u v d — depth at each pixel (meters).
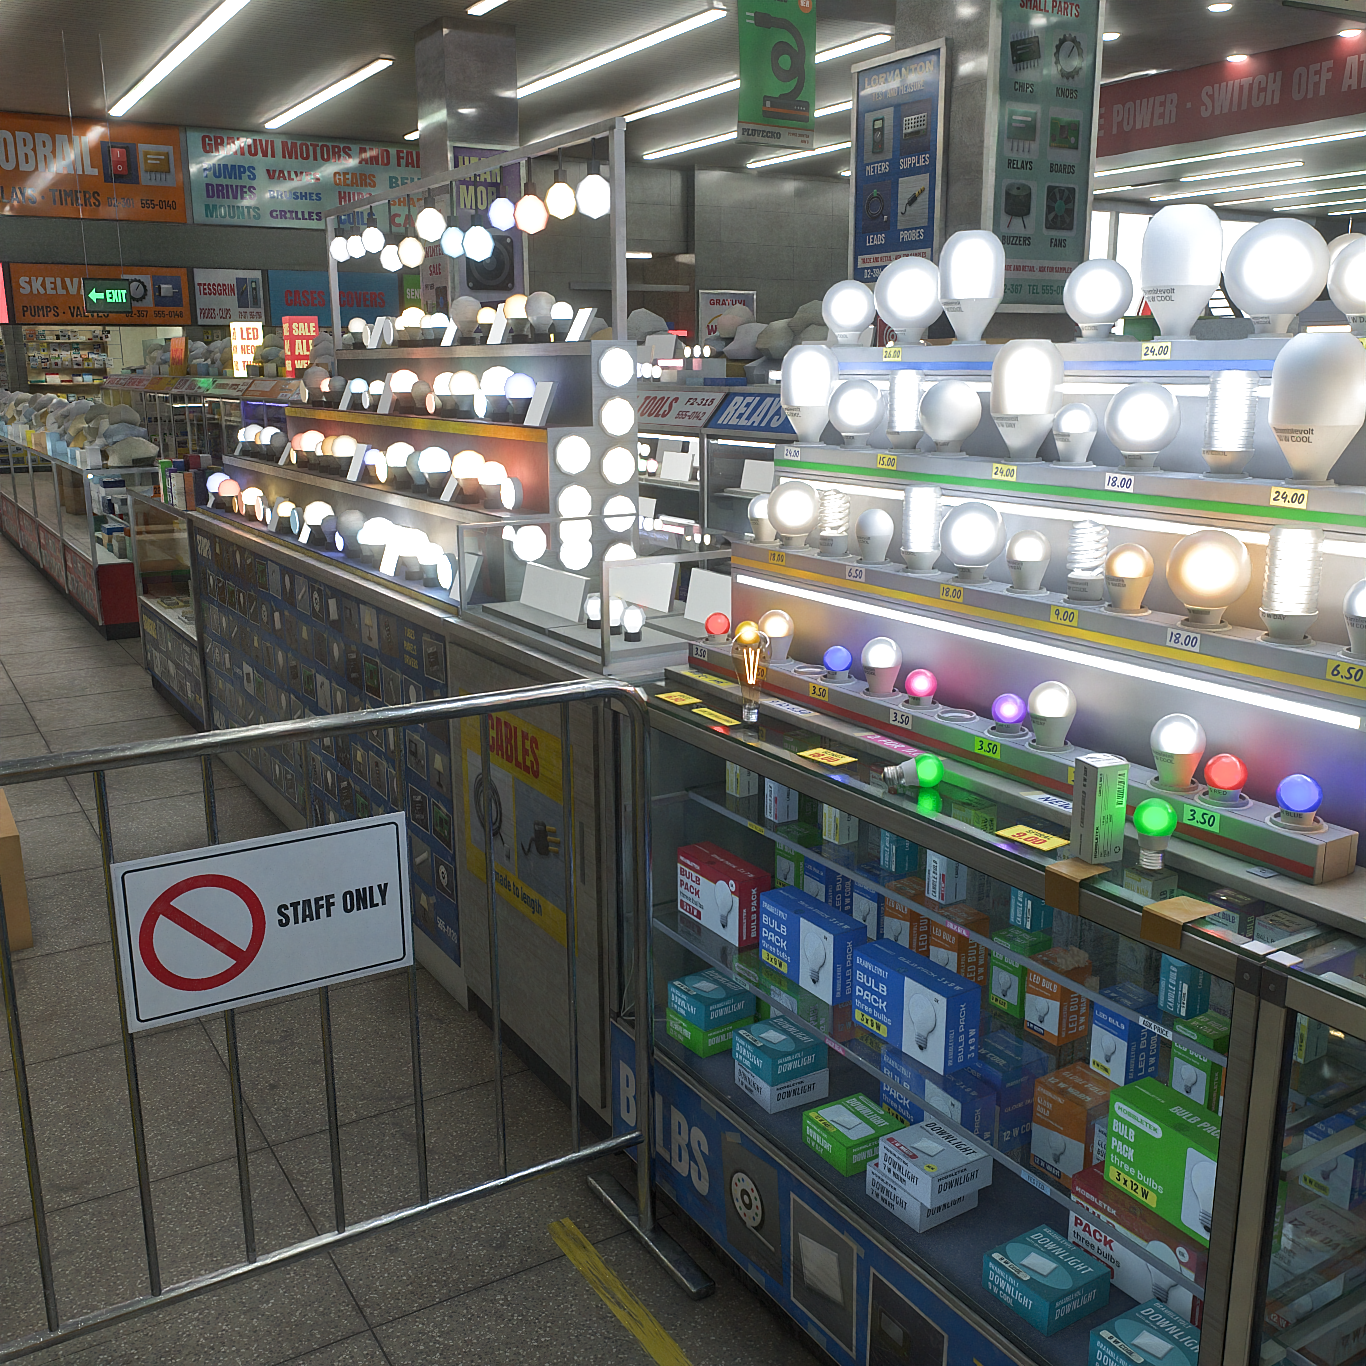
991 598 1.832
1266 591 1.480
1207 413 1.627
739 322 5.631
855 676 2.110
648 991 2.232
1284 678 1.463
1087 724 1.713
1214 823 1.458
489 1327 2.135
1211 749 1.557
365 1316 2.161
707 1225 2.243
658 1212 2.421
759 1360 2.060
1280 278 1.594
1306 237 1.589
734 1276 2.250
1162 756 1.517
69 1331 1.836
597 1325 2.137
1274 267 1.592
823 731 1.983
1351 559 1.476
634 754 2.139
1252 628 1.593
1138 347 1.790
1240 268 1.620
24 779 1.666
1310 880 1.367
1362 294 1.515
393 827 1.940
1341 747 1.417
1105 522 1.758
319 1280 2.247
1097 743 1.703
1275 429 1.529
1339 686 1.409
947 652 1.921
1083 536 1.701
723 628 2.316
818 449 2.264
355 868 1.922
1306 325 3.039
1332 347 1.471
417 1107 2.059
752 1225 2.115
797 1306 2.030
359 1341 2.106
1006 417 1.874
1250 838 1.421
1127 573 1.643
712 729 2.034
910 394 2.084
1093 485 1.771
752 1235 2.119
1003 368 1.862
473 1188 2.141
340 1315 2.164
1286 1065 1.248
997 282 2.048
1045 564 1.795
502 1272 2.264
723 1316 2.156
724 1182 2.175
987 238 2.035
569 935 2.142
